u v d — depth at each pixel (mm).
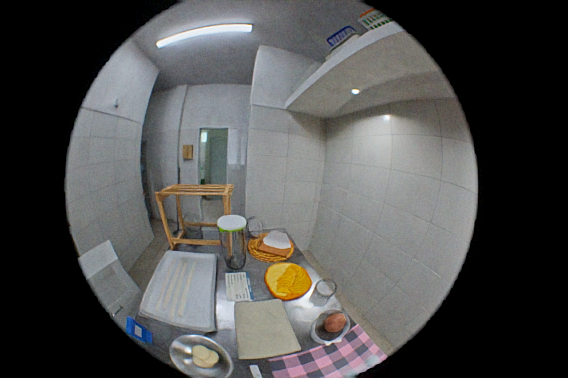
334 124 1266
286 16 377
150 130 1652
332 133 1323
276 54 999
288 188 1461
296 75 1142
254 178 1330
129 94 506
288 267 502
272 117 1226
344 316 190
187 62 963
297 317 256
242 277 434
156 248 1247
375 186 813
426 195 355
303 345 140
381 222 727
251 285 399
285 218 1545
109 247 263
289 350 125
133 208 1020
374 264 695
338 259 1156
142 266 803
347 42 270
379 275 603
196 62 1041
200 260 479
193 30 362
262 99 1139
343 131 1142
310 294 354
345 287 932
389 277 500
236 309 273
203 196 4079
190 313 203
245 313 260
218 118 2064
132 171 1007
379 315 370
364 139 889
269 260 550
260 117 1195
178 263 413
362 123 876
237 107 2104
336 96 773
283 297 338
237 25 483
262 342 156
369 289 638
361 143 931
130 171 962
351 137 1045
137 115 849
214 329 176
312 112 1232
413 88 217
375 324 332
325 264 1362
